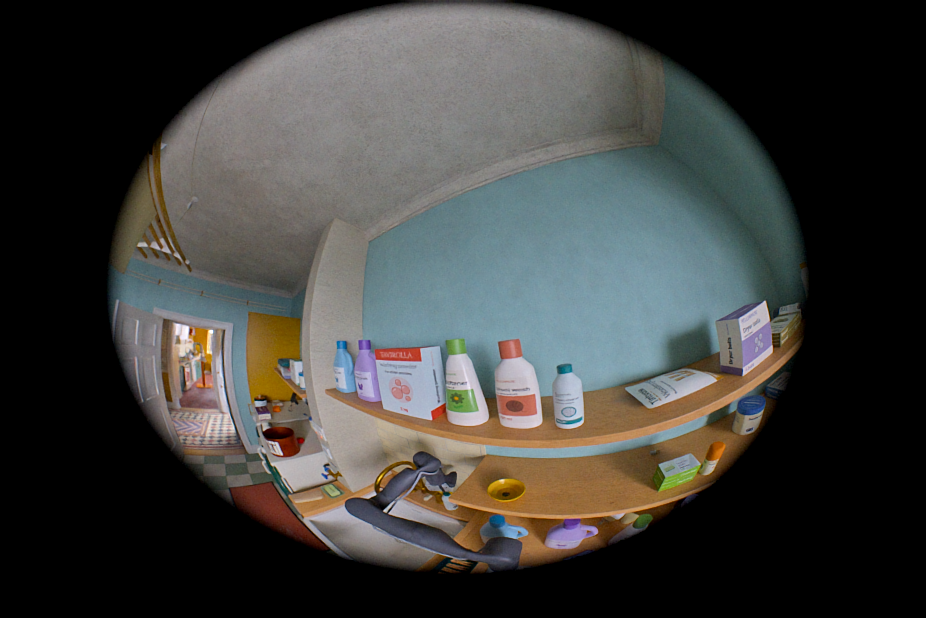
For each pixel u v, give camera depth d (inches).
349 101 10.79
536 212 23.52
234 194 17.12
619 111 10.47
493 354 21.04
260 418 20.85
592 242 18.54
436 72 8.56
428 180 31.16
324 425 18.27
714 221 8.15
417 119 16.98
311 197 28.05
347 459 16.34
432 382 16.23
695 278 10.24
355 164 23.56
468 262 26.91
